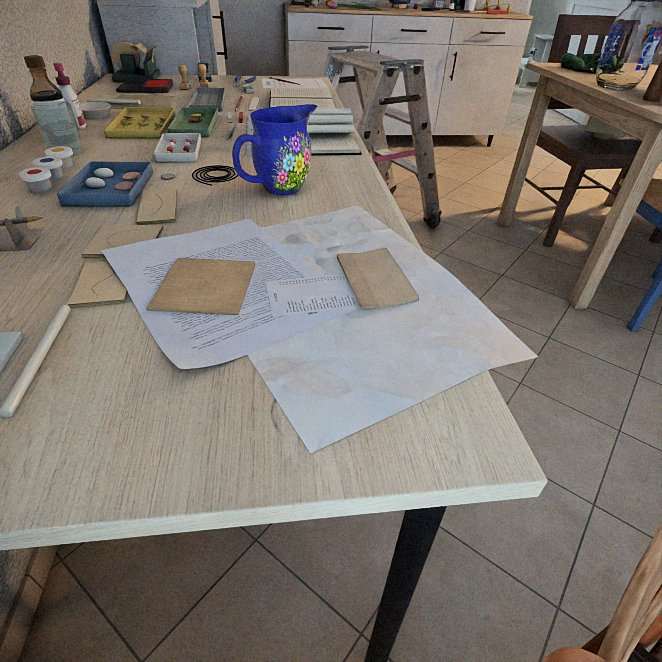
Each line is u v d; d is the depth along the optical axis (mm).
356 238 646
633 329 1711
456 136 3636
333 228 671
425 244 2201
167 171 827
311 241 638
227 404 400
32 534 310
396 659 880
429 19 2822
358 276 559
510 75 3092
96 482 337
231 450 363
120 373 425
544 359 1577
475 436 382
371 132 1850
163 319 489
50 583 963
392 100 1812
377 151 2377
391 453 366
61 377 418
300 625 919
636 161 1469
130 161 860
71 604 934
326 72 2005
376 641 734
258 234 647
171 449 362
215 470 348
